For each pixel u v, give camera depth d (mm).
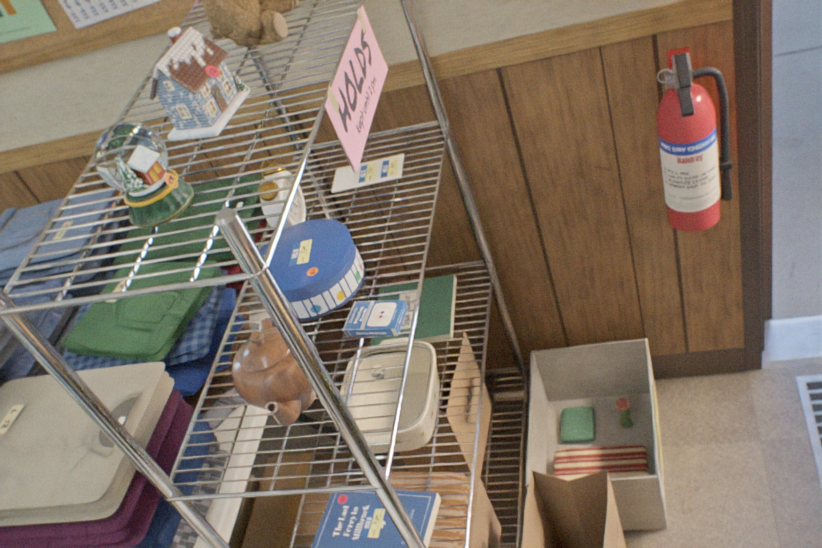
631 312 2121
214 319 1561
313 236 1443
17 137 1965
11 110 1909
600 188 1854
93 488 1208
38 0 1678
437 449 1995
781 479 1983
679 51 1594
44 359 1012
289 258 1419
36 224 1907
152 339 1475
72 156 1978
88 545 1283
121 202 2071
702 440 2120
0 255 1867
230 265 1738
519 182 1870
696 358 2211
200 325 1531
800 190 2635
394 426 1191
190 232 1754
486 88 1709
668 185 1690
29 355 1621
